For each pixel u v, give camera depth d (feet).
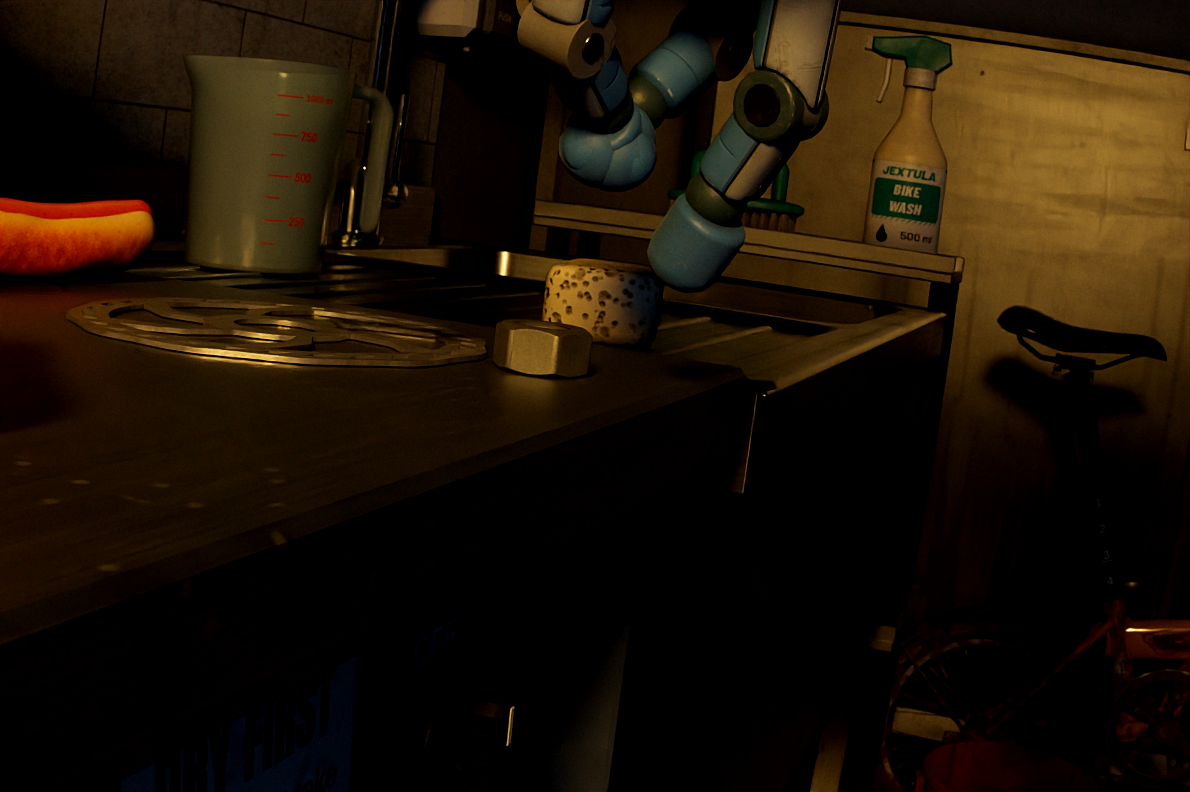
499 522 1.066
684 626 2.017
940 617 6.574
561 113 6.086
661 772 2.057
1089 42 7.436
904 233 4.733
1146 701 6.447
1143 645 6.243
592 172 1.372
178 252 3.376
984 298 7.786
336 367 1.371
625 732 1.913
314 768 1.027
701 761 7.431
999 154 7.652
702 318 3.114
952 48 7.664
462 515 0.995
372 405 1.179
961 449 7.934
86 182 3.238
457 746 1.201
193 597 0.677
